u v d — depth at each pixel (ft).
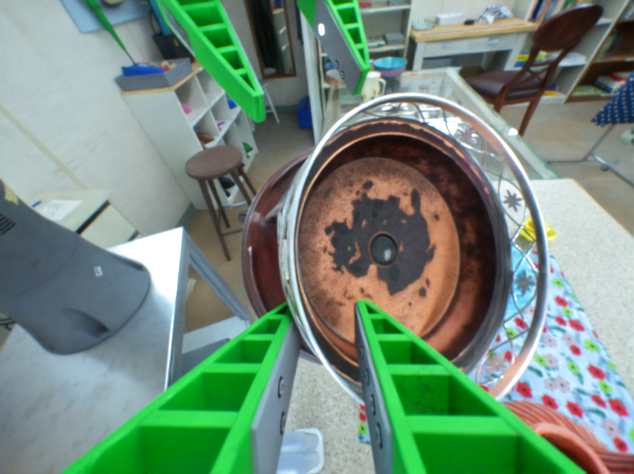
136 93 4.435
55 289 1.446
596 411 0.908
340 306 0.346
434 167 0.403
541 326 0.313
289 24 8.461
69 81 3.663
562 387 0.967
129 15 4.608
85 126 3.884
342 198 0.369
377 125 0.335
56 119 3.497
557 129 7.647
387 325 0.250
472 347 0.346
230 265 5.272
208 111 5.551
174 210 5.867
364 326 0.236
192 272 5.245
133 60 4.515
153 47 5.255
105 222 3.124
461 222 0.425
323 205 0.355
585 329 1.099
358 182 0.381
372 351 0.192
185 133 4.968
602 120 4.847
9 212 1.172
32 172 3.228
